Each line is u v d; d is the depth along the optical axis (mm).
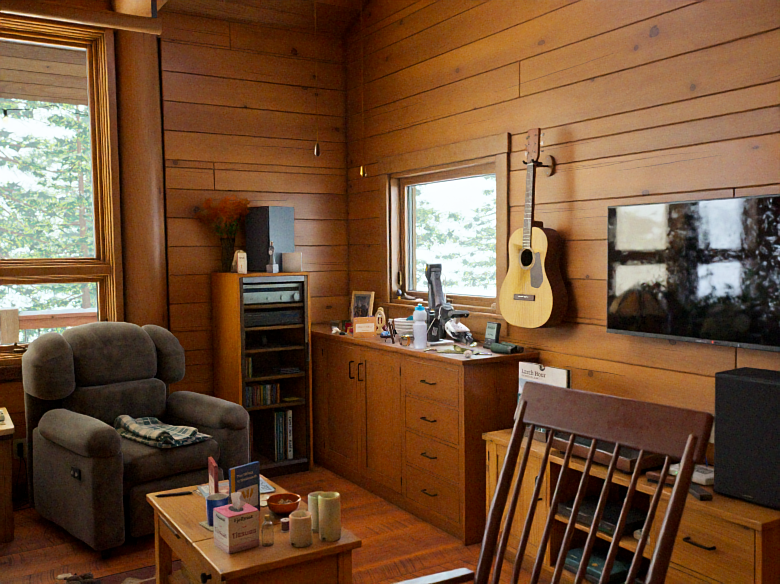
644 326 3241
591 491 3388
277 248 4987
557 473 3276
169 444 3814
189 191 5004
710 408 3088
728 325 2906
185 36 4945
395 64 4979
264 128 5253
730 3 2943
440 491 3896
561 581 3266
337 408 4857
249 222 5060
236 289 4692
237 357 4727
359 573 3442
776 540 2482
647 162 3298
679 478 1619
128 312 4832
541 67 3827
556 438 3239
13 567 3575
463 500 3731
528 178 3740
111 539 3606
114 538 3615
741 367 2963
